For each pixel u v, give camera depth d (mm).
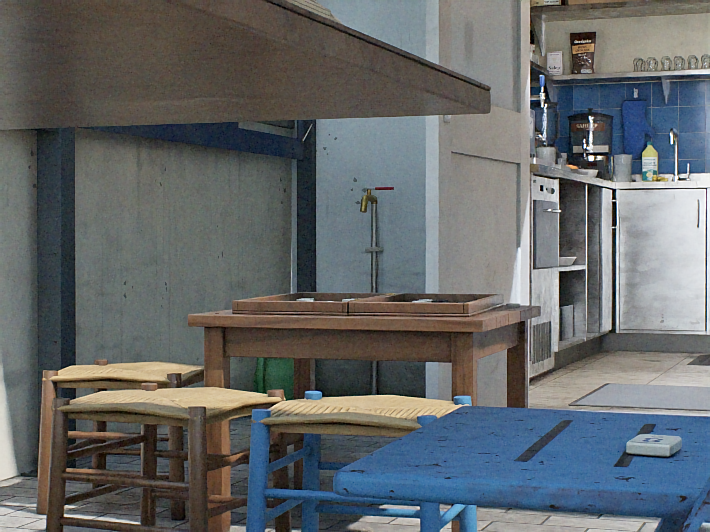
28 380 3487
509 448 892
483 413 1069
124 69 996
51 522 2436
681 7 7589
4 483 3345
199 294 4388
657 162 7808
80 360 3719
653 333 7344
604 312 7105
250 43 865
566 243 6753
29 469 3493
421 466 818
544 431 972
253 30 818
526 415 1060
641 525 2849
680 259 7224
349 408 2395
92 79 1057
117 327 3904
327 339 2698
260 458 2268
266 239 4882
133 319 3990
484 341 2745
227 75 1032
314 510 2554
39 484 2964
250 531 2268
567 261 6537
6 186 3393
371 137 4985
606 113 7975
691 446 907
